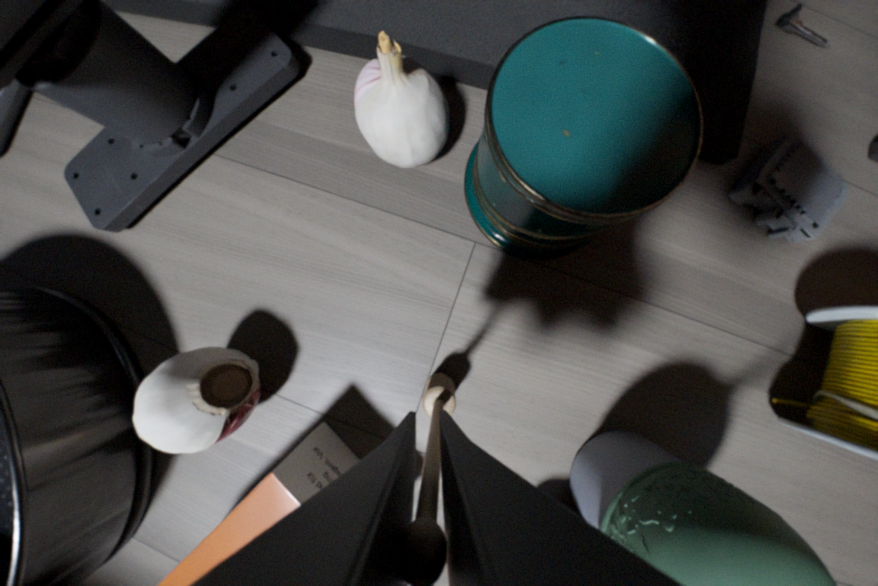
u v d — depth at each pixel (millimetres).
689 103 96
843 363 123
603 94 97
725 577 70
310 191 167
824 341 153
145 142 143
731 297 157
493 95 98
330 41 169
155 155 152
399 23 168
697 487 95
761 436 151
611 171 95
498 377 157
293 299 163
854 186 160
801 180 143
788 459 149
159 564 153
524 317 159
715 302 157
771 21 169
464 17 168
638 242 160
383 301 161
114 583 152
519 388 156
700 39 163
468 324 159
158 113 133
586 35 99
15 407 102
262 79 157
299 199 167
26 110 178
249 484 156
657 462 117
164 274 166
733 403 152
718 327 156
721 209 161
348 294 162
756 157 163
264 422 158
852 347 121
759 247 159
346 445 155
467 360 158
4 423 96
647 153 95
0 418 95
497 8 167
